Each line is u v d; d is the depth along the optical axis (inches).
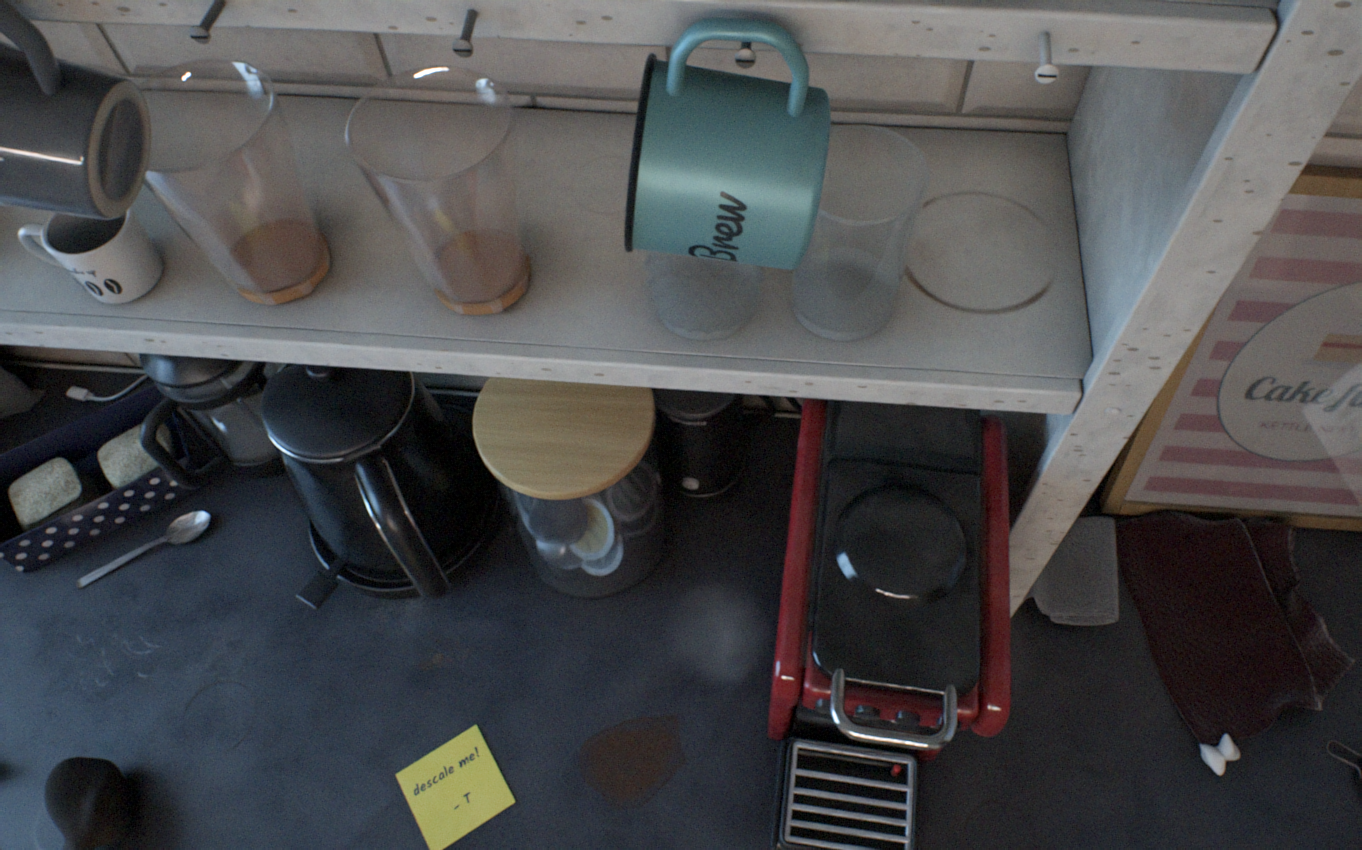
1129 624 36.59
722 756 34.44
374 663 36.36
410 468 33.10
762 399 38.22
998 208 26.34
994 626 24.39
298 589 37.88
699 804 33.67
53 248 23.62
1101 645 36.20
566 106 28.67
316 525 35.55
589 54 26.99
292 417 31.46
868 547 24.60
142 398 40.30
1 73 17.19
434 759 34.54
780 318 24.65
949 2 15.21
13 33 16.24
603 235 26.13
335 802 33.93
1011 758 34.25
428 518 35.15
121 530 39.28
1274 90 15.79
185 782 34.33
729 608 37.14
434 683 35.94
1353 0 14.36
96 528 38.64
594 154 27.64
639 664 36.13
